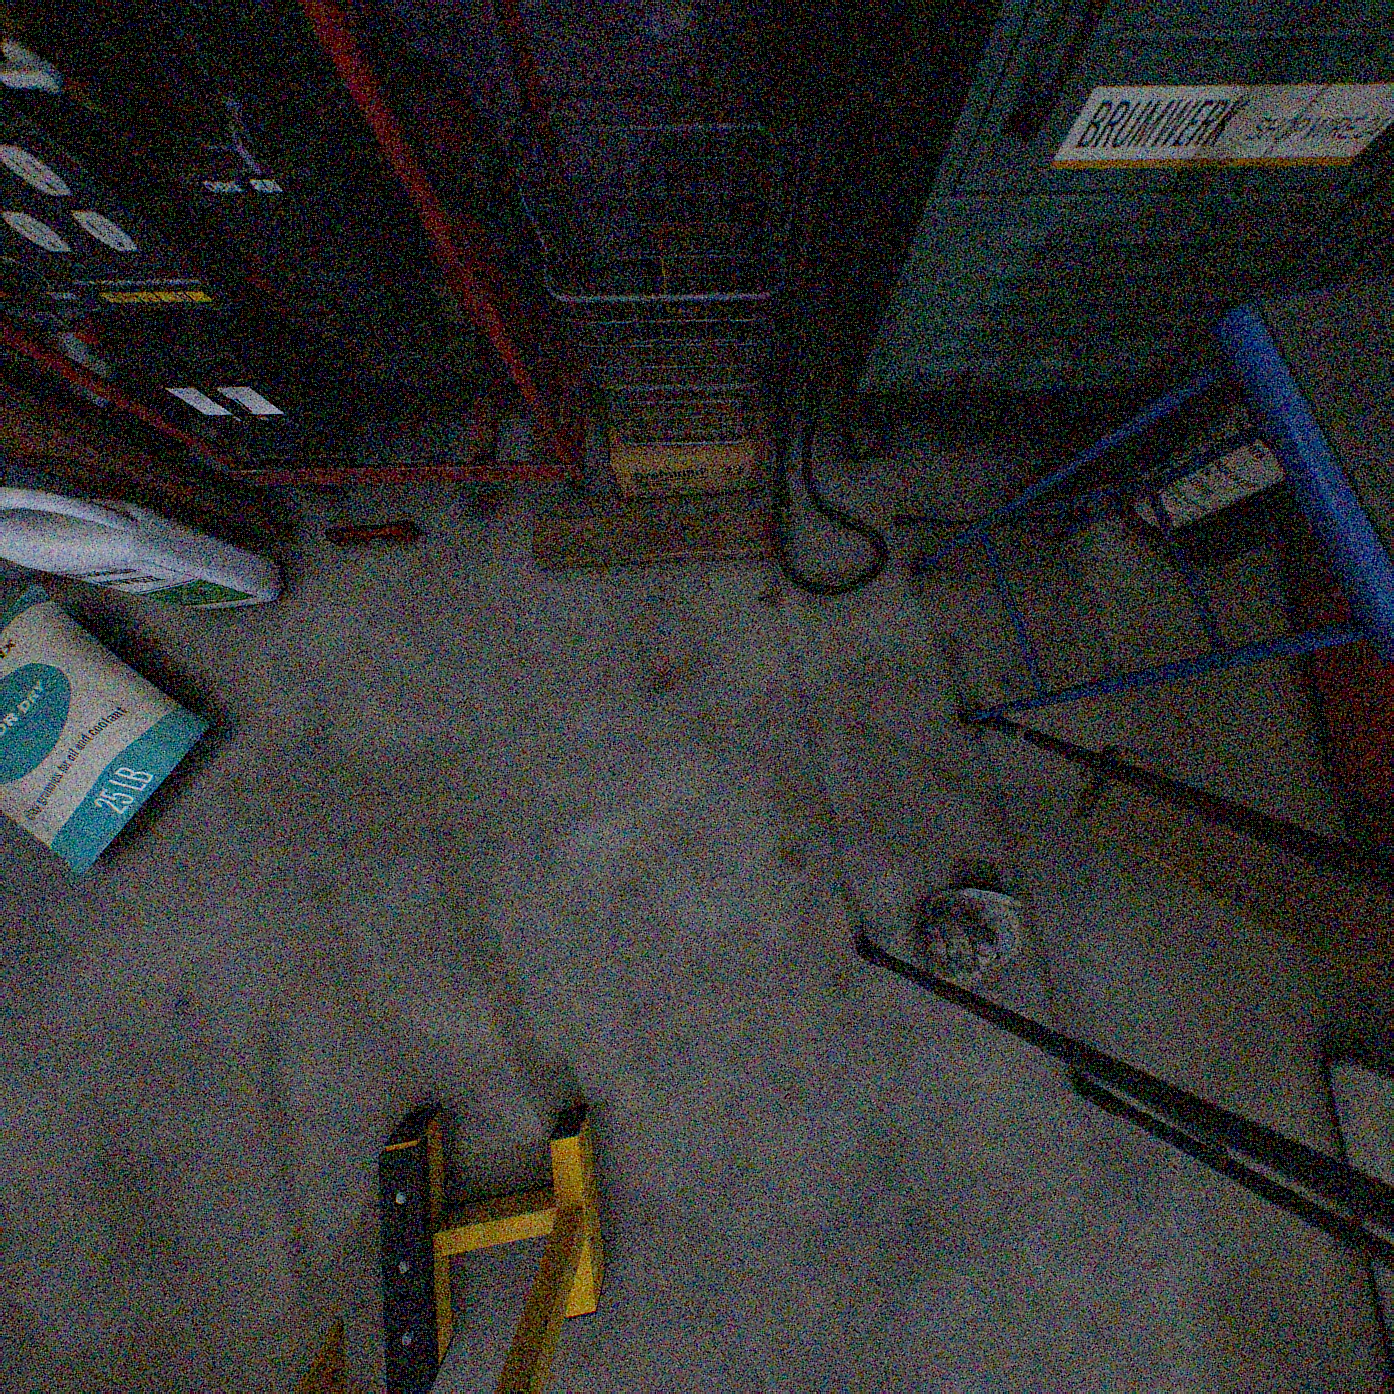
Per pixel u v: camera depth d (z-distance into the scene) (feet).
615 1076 2.038
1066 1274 1.911
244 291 1.705
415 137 1.375
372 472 2.103
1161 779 1.232
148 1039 2.060
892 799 2.259
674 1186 1.963
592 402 2.661
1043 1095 2.029
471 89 2.042
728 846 2.216
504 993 2.097
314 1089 2.026
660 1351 1.861
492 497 2.549
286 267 1.273
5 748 2.033
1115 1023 2.081
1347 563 0.879
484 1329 1.872
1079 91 1.016
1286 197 1.231
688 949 2.133
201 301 1.397
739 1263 1.915
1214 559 2.295
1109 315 1.565
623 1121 2.007
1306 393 0.904
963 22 0.973
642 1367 1.851
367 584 2.455
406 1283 1.750
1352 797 2.266
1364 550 0.860
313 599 2.439
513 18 1.601
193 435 1.901
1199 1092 2.033
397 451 2.600
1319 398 0.901
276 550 2.489
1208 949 2.139
